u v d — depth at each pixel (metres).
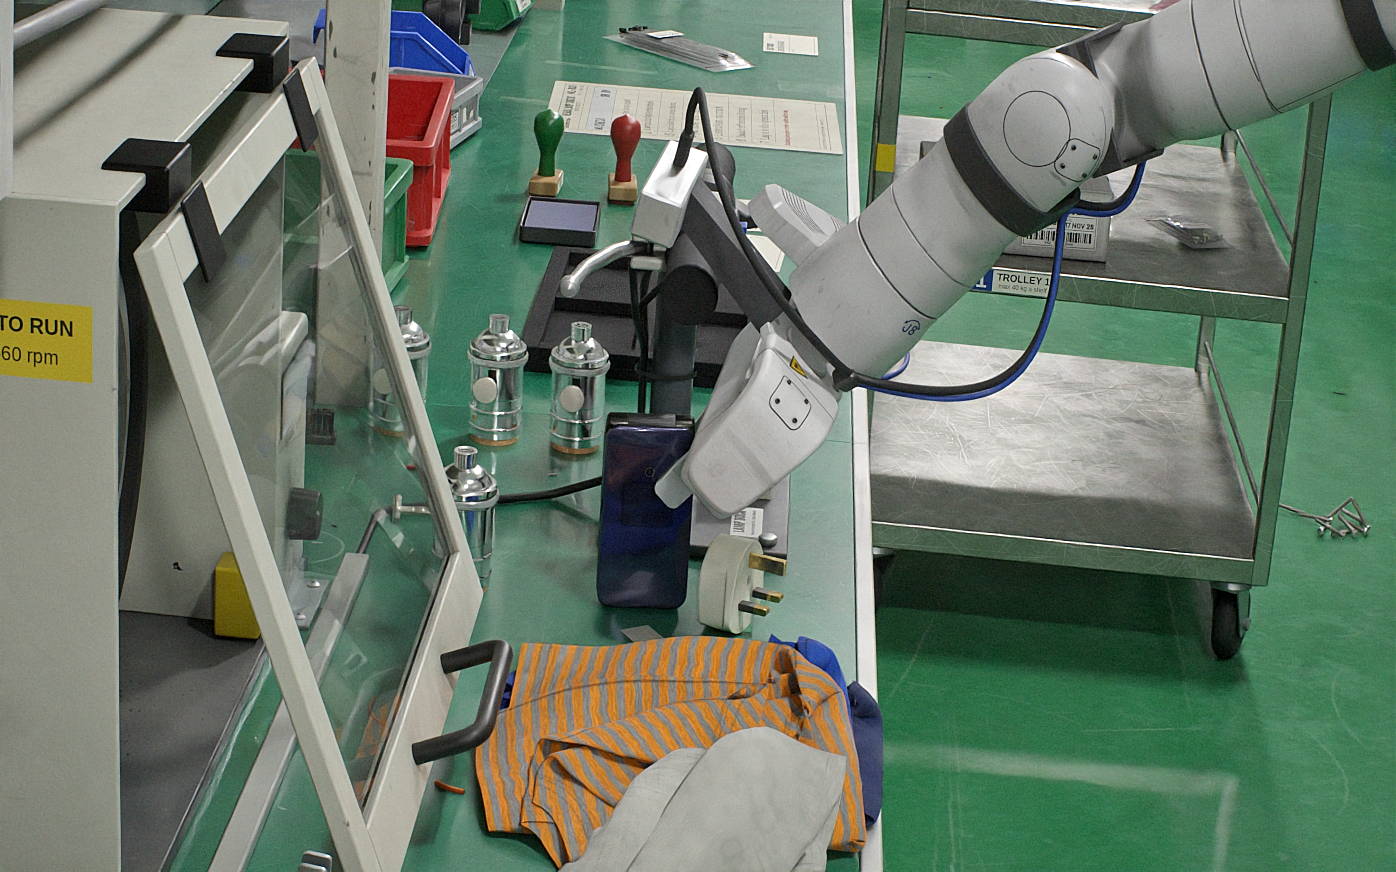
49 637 1.115
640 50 3.020
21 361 1.079
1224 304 3.461
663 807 1.227
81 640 1.114
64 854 1.145
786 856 1.236
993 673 3.575
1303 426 4.620
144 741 1.353
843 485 1.800
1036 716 3.461
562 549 1.660
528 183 2.452
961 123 1.437
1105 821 3.202
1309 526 4.172
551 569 1.629
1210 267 3.552
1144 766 3.347
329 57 1.797
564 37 3.055
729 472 1.455
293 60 2.808
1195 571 3.570
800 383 1.473
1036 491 3.734
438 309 2.086
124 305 1.337
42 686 1.122
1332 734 3.471
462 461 1.564
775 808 1.236
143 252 1.066
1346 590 3.937
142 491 1.475
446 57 2.757
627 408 1.908
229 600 1.464
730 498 1.460
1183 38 1.396
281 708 1.406
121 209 1.067
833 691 1.393
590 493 1.750
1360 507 4.269
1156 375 4.259
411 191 2.215
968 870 3.066
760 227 1.516
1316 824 3.230
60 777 1.134
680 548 1.573
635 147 2.409
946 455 3.841
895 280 1.469
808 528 1.723
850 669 1.529
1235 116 1.403
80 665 1.118
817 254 1.501
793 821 1.241
